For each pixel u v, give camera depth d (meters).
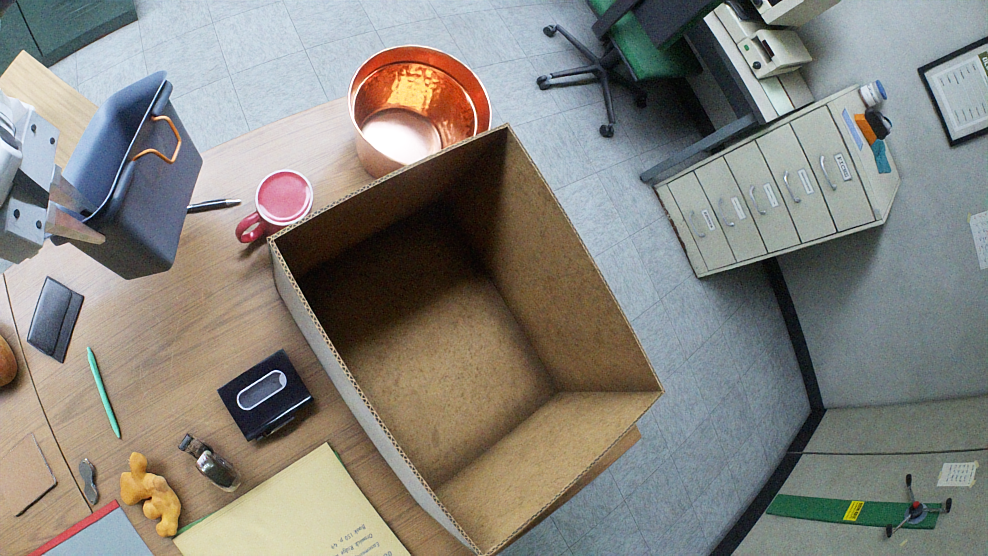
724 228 1.816
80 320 0.489
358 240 0.668
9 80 0.541
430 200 0.712
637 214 1.985
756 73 1.385
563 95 1.942
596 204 1.897
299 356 0.630
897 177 1.418
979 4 0.677
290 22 1.484
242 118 1.367
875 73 1.330
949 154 1.171
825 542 1.422
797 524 1.645
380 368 0.671
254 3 1.430
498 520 0.487
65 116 0.628
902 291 1.637
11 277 0.432
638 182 2.026
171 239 0.420
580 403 0.682
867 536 1.269
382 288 0.693
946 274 1.380
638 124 2.108
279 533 0.557
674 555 1.780
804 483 1.866
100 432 0.477
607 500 1.684
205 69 1.324
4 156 0.138
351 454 0.635
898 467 1.453
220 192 0.615
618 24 1.534
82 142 0.354
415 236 0.728
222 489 0.545
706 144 1.652
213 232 0.603
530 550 1.522
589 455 0.518
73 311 0.481
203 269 0.589
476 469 0.664
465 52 1.776
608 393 0.655
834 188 1.295
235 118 1.356
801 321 2.269
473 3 1.848
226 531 0.525
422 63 0.659
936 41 0.982
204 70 1.322
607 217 1.909
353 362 0.657
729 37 1.391
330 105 0.708
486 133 0.517
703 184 1.806
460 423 0.705
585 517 1.633
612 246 1.892
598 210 1.895
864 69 1.368
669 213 2.043
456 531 0.443
